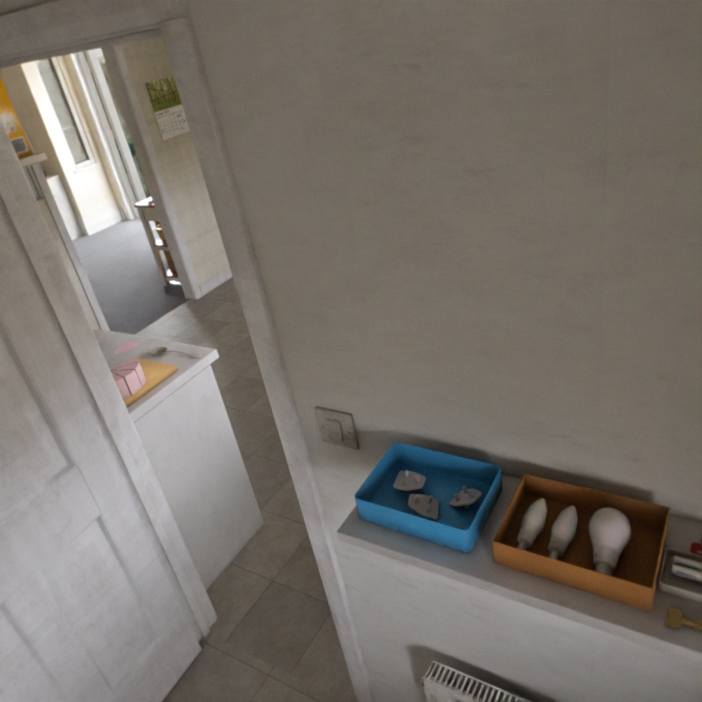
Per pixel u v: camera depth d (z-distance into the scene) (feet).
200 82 3.074
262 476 10.061
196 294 17.162
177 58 3.069
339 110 2.821
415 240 2.967
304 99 2.885
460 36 2.392
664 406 2.741
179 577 7.066
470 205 2.729
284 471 10.077
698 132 2.149
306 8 2.653
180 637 7.051
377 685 5.558
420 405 3.508
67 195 24.668
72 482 5.599
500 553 2.876
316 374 3.829
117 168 25.328
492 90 2.433
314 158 3.024
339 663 6.976
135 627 6.459
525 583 2.807
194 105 3.166
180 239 16.416
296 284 3.523
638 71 2.148
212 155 3.276
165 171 15.794
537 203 2.571
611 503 3.015
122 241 23.613
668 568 2.743
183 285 17.171
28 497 5.272
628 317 2.617
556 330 2.826
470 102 2.501
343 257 3.247
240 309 16.095
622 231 2.450
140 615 6.525
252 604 7.885
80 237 25.185
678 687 3.598
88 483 5.749
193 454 7.682
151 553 6.528
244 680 6.992
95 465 5.796
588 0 2.120
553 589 2.756
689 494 2.904
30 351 5.117
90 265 21.635
